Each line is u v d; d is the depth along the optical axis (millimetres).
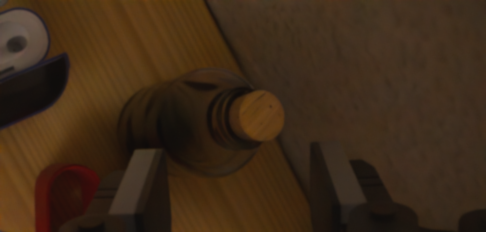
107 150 263
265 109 183
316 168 134
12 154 245
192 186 280
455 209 219
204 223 282
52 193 252
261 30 267
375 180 130
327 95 251
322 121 265
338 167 127
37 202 240
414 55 197
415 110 211
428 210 234
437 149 211
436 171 218
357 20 211
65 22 257
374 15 203
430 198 229
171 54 278
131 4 271
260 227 294
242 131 182
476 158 197
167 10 278
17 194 245
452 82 188
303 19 237
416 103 208
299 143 291
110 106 265
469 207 212
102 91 264
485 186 199
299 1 233
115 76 266
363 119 239
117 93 266
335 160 131
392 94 217
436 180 220
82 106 259
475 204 208
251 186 293
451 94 192
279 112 185
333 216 112
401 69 206
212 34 288
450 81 189
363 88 229
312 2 227
